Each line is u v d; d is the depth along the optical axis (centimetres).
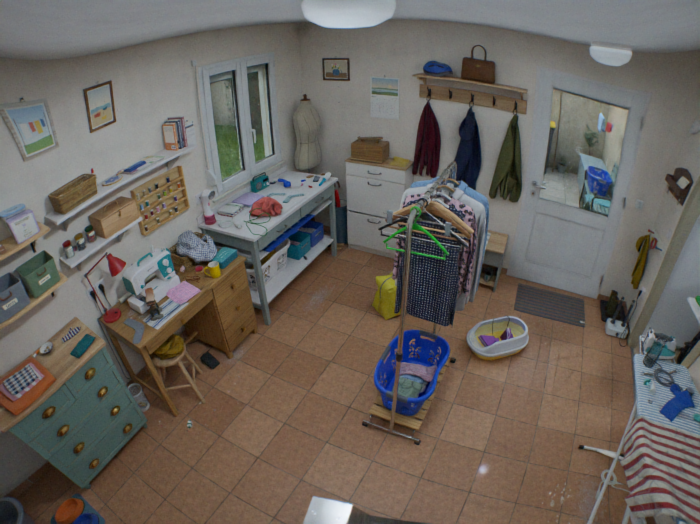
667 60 218.2
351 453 236.7
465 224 184.3
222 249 290.8
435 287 220.7
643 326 275.3
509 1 86.7
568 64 257.4
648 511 114.5
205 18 136.9
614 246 317.5
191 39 241.1
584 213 318.8
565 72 262.7
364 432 250.3
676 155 244.5
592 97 260.8
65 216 173.9
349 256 429.2
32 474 191.4
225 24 212.8
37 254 176.8
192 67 254.1
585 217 320.1
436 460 228.8
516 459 221.4
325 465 229.3
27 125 153.8
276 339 326.3
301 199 342.8
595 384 263.9
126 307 243.1
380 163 372.3
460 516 192.1
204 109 281.6
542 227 349.6
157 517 184.7
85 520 175.4
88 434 188.6
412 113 353.8
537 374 281.8
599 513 175.3
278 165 388.5
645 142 254.0
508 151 316.6
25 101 150.5
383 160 373.1
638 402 148.5
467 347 312.4
